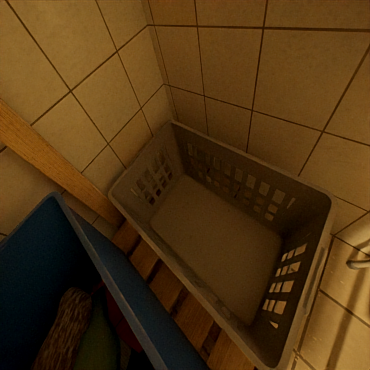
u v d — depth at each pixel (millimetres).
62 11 318
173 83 541
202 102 506
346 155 328
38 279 368
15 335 369
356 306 409
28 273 348
